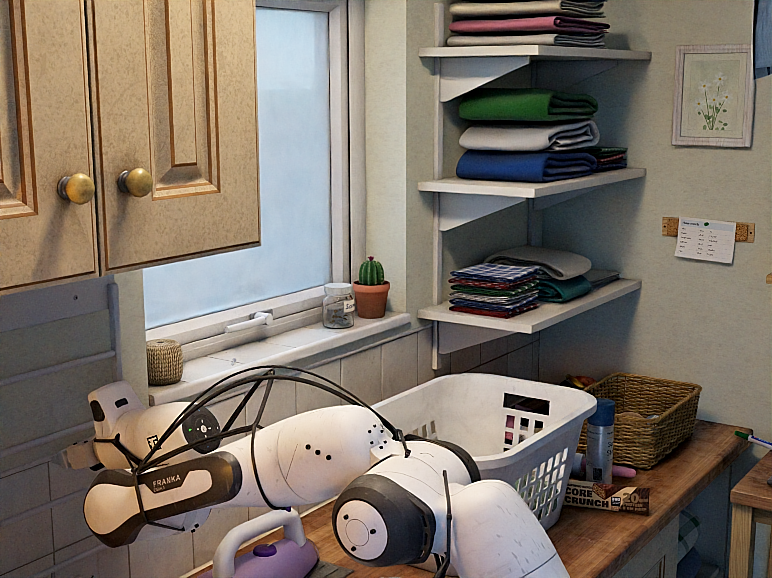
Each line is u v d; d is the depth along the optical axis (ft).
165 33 4.428
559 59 8.924
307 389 7.207
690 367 9.322
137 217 4.393
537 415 7.495
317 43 7.621
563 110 7.992
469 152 8.270
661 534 7.645
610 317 9.672
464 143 8.142
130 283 5.796
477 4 7.922
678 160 9.087
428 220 8.250
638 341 9.557
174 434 4.660
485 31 7.979
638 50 9.129
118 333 5.604
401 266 8.079
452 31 8.131
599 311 9.723
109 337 5.714
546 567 3.783
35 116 3.930
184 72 4.528
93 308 5.506
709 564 9.427
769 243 8.771
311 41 7.563
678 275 9.250
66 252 4.113
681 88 8.911
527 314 8.055
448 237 8.527
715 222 8.954
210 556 6.574
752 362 9.009
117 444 4.822
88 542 5.747
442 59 8.042
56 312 5.313
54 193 4.037
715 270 9.060
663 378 9.480
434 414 7.515
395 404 7.133
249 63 4.851
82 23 4.068
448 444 4.268
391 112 7.907
